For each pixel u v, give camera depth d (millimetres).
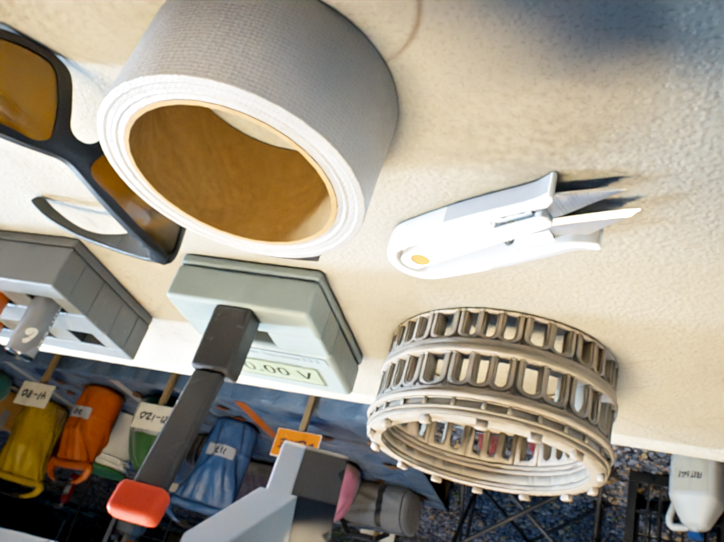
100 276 475
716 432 433
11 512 10021
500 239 304
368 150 243
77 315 467
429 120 274
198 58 219
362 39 245
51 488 8179
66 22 284
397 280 385
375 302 414
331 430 2718
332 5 240
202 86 218
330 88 229
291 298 391
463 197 308
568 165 273
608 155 263
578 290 344
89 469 2905
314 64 228
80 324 479
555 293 352
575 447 348
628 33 218
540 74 240
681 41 215
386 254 365
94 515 8928
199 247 417
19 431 3514
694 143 247
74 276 451
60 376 3179
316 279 395
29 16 287
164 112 278
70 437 2994
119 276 486
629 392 420
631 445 487
